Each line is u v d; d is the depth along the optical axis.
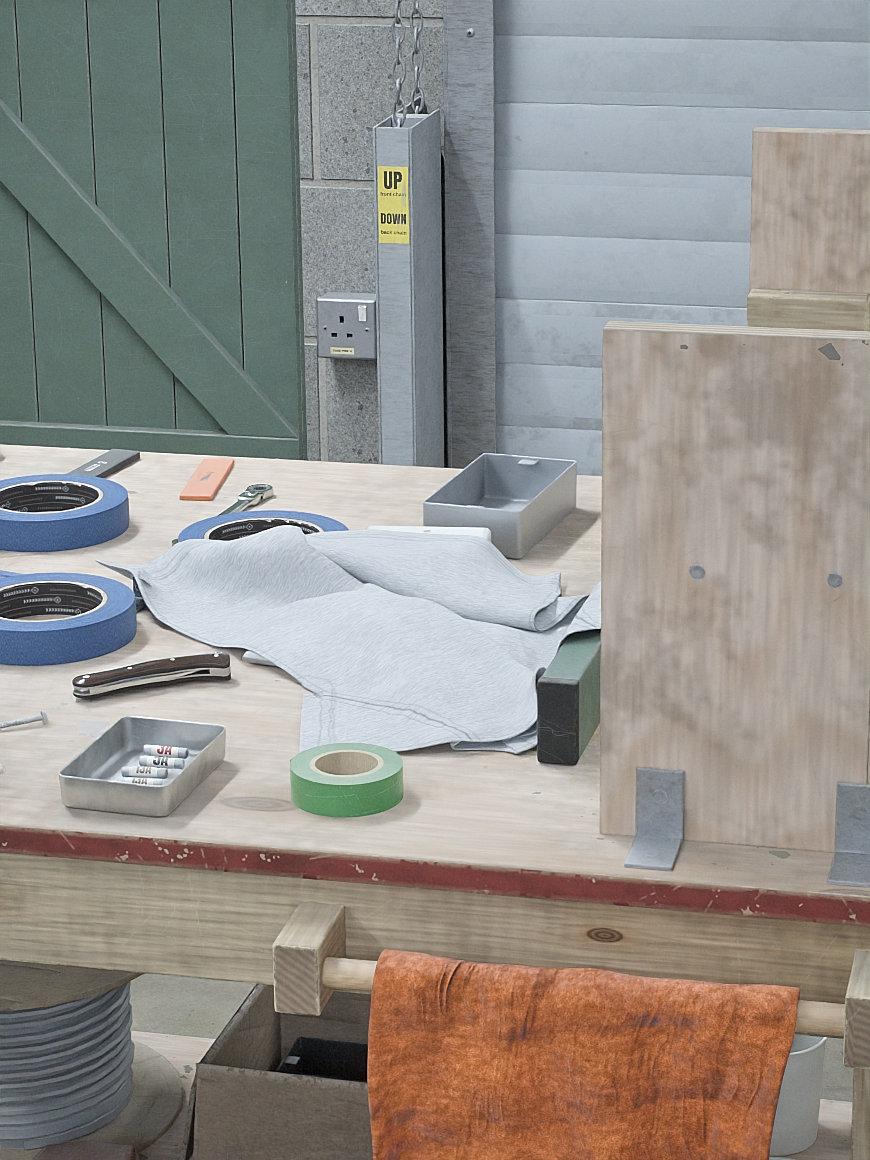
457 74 3.829
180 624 1.857
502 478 2.116
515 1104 1.490
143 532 2.057
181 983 3.167
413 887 1.514
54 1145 2.140
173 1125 2.258
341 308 4.020
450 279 3.918
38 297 4.358
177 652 1.816
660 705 1.505
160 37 4.191
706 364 1.443
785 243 2.026
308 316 4.085
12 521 2.011
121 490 2.077
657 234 3.869
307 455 4.153
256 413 4.313
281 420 4.308
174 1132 2.247
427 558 1.887
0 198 4.323
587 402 3.953
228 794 1.594
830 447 1.442
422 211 3.781
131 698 1.738
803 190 2.011
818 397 1.436
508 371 3.966
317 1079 2.120
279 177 4.214
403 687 1.720
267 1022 2.293
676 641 1.492
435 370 3.911
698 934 1.498
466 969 1.480
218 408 4.325
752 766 1.504
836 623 1.470
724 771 1.509
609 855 1.509
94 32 4.210
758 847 1.516
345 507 2.110
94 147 4.265
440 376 3.943
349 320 4.022
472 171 3.865
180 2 4.167
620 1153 1.477
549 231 3.902
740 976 1.500
